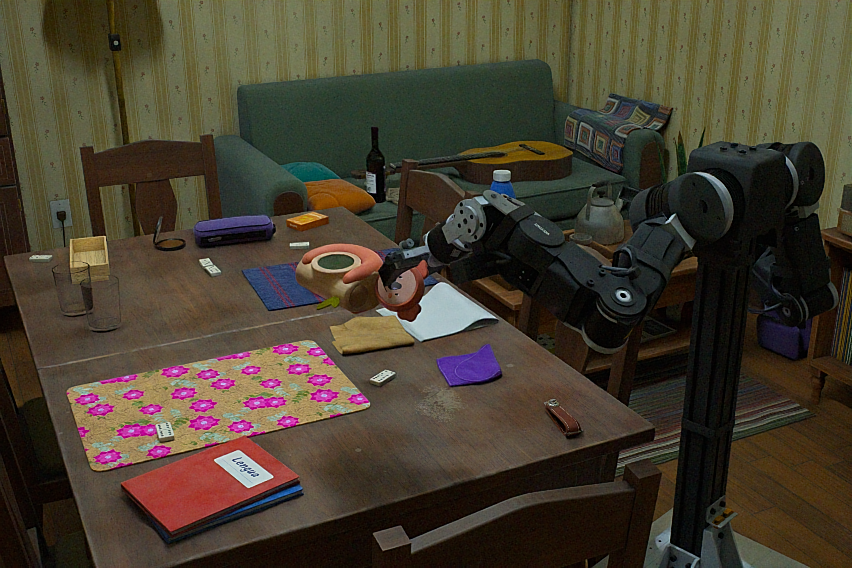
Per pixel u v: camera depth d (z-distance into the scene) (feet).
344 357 6.269
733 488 9.329
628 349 6.083
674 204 4.332
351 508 4.740
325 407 5.646
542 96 15.470
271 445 5.280
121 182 9.293
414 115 14.562
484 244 4.294
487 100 15.057
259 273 7.612
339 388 5.860
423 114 14.623
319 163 14.015
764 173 4.638
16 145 12.900
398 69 14.972
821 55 11.698
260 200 11.861
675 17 13.844
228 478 4.855
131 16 13.017
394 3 14.599
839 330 10.580
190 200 14.187
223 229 8.158
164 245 8.185
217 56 13.690
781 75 12.299
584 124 14.914
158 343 6.474
